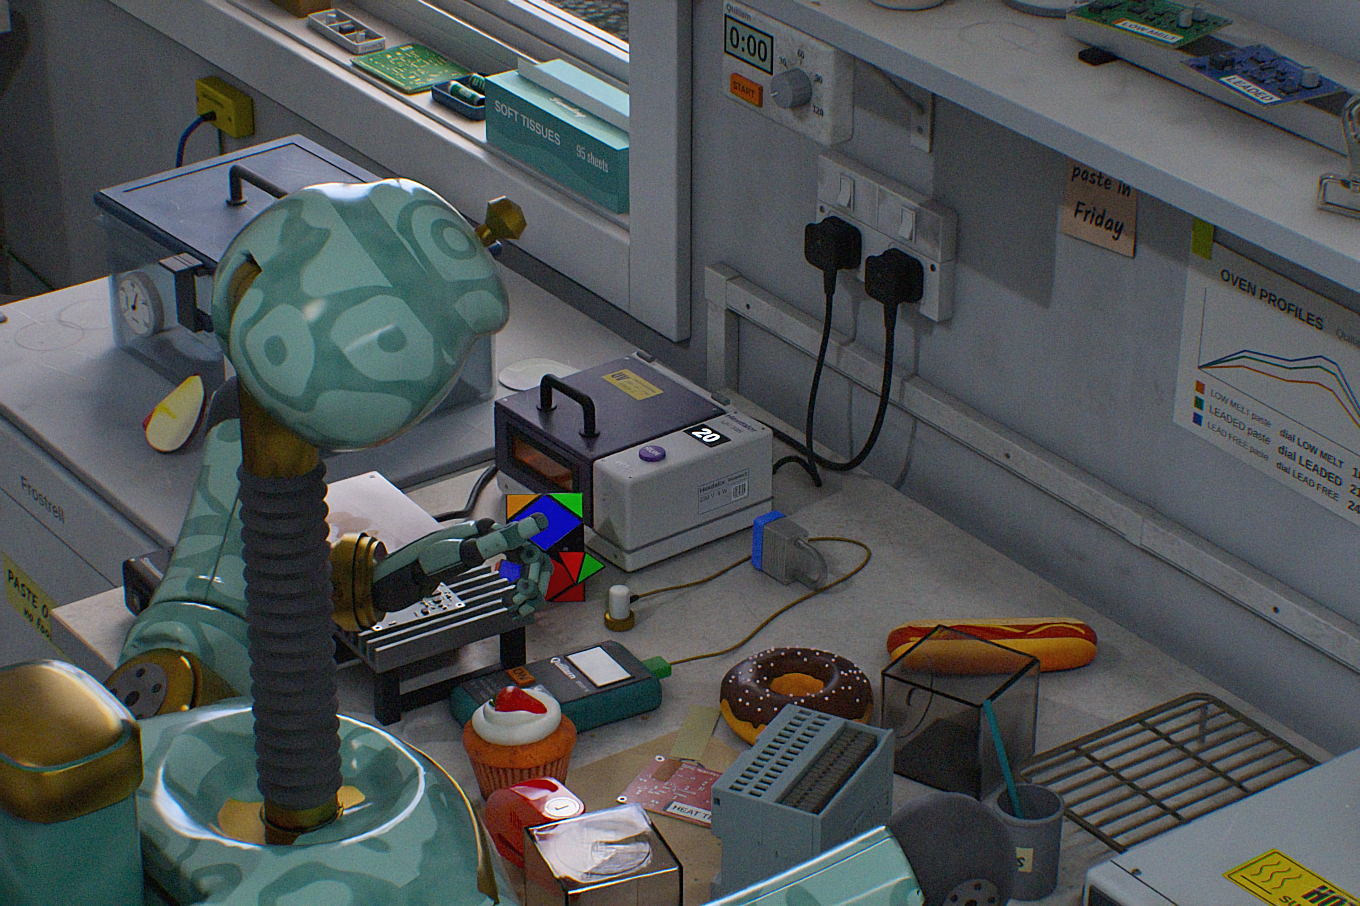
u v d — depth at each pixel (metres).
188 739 1.813
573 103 3.003
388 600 2.263
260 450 1.678
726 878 2.139
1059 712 2.381
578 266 2.972
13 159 3.974
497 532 2.233
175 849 1.720
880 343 2.668
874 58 2.204
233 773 1.818
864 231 2.616
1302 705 2.378
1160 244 2.365
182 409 2.710
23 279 4.050
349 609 2.255
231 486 2.039
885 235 2.596
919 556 2.575
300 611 1.717
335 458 2.714
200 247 2.727
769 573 2.544
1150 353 2.406
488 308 1.647
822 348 2.670
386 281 1.608
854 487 2.672
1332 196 1.974
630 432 2.576
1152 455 2.435
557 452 2.571
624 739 2.350
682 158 2.804
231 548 2.008
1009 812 2.194
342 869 1.711
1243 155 2.028
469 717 2.340
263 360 1.615
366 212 1.642
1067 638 2.409
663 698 2.397
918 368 2.636
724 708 2.342
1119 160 2.035
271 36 3.328
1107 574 2.516
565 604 2.512
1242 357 2.326
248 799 1.807
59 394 2.812
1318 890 1.760
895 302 2.565
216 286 1.666
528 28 3.214
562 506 2.500
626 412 2.605
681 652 2.452
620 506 2.522
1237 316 2.318
